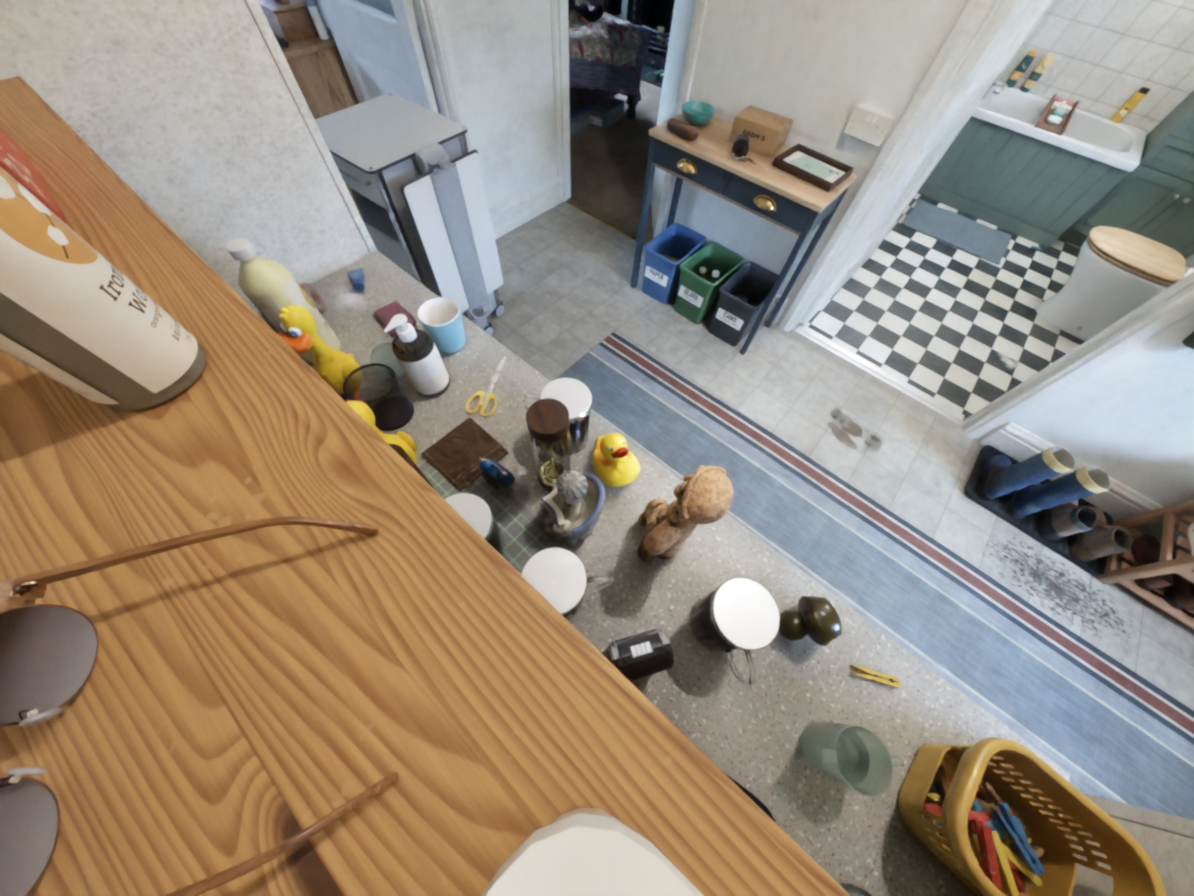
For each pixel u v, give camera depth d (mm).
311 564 224
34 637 177
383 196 1333
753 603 513
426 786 179
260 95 702
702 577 655
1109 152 2385
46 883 156
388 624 211
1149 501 1624
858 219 1678
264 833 168
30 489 236
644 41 3012
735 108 1710
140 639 201
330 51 2048
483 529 539
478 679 201
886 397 2040
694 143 1615
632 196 2850
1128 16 2385
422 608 215
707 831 176
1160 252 2037
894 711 573
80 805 169
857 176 1562
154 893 157
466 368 846
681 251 2304
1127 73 2513
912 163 1541
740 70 1610
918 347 2231
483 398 805
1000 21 1185
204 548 225
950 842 421
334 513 239
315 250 920
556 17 1967
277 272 682
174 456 252
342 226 933
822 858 490
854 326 2288
